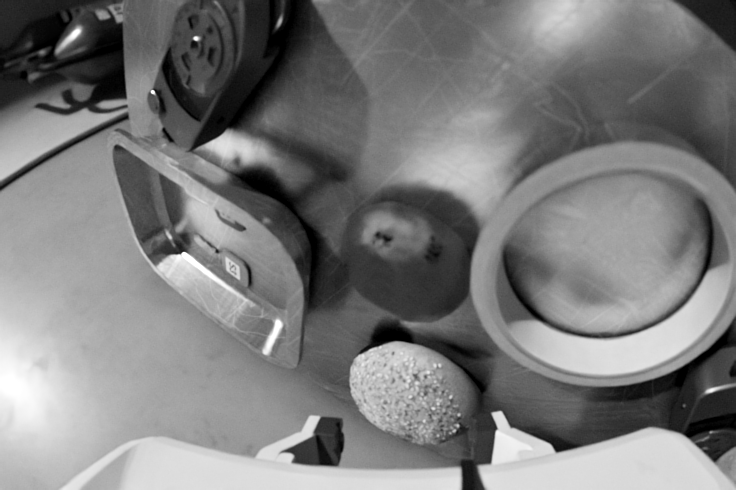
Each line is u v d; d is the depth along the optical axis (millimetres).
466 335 143
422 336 157
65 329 211
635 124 66
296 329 148
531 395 146
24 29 340
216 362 250
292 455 102
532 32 69
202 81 97
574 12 60
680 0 407
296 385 259
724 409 66
